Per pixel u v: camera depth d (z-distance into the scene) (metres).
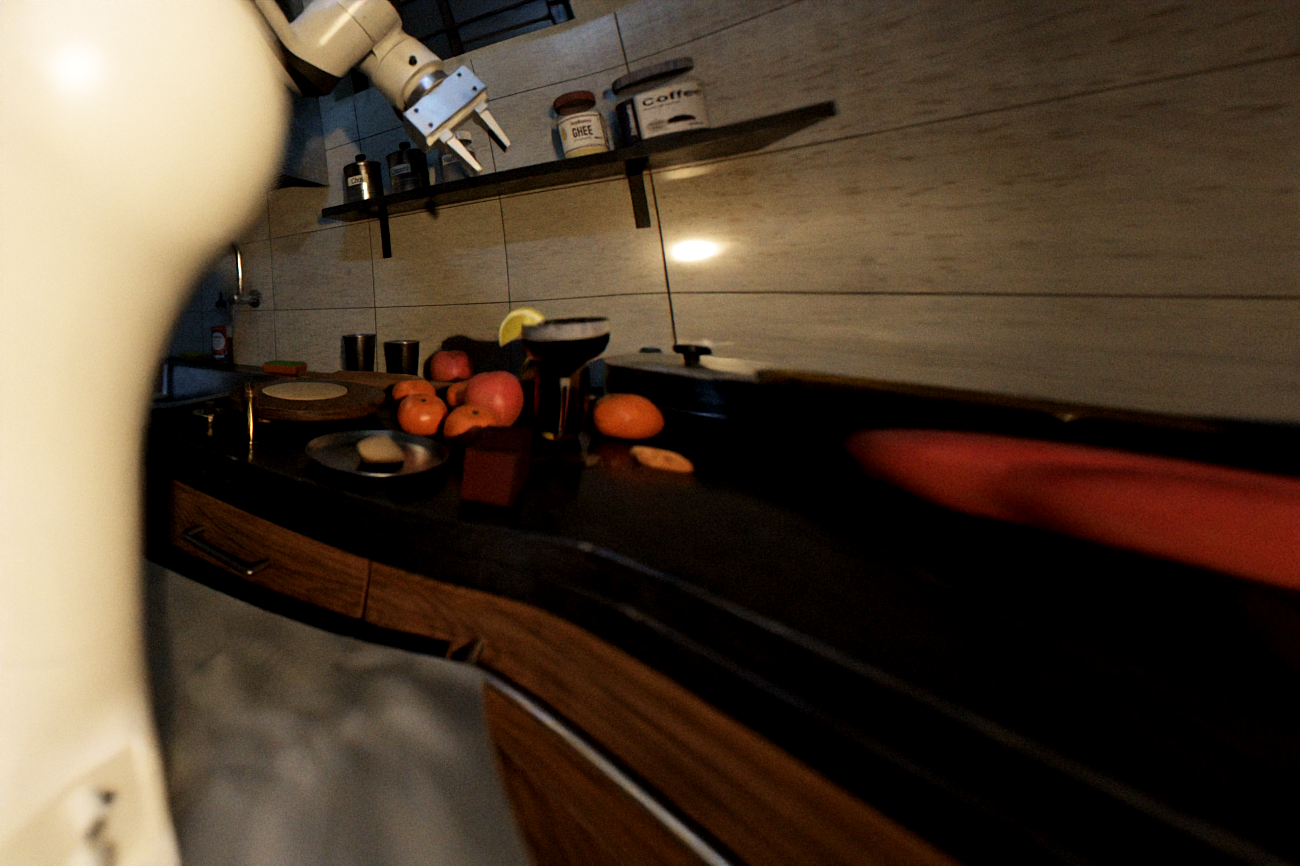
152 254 0.111
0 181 0.103
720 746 0.176
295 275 1.142
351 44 0.469
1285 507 0.193
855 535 0.212
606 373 0.432
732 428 0.313
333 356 1.037
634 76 0.423
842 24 0.384
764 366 0.345
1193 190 0.331
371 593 0.355
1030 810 0.141
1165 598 0.209
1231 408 0.328
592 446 0.323
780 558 0.187
